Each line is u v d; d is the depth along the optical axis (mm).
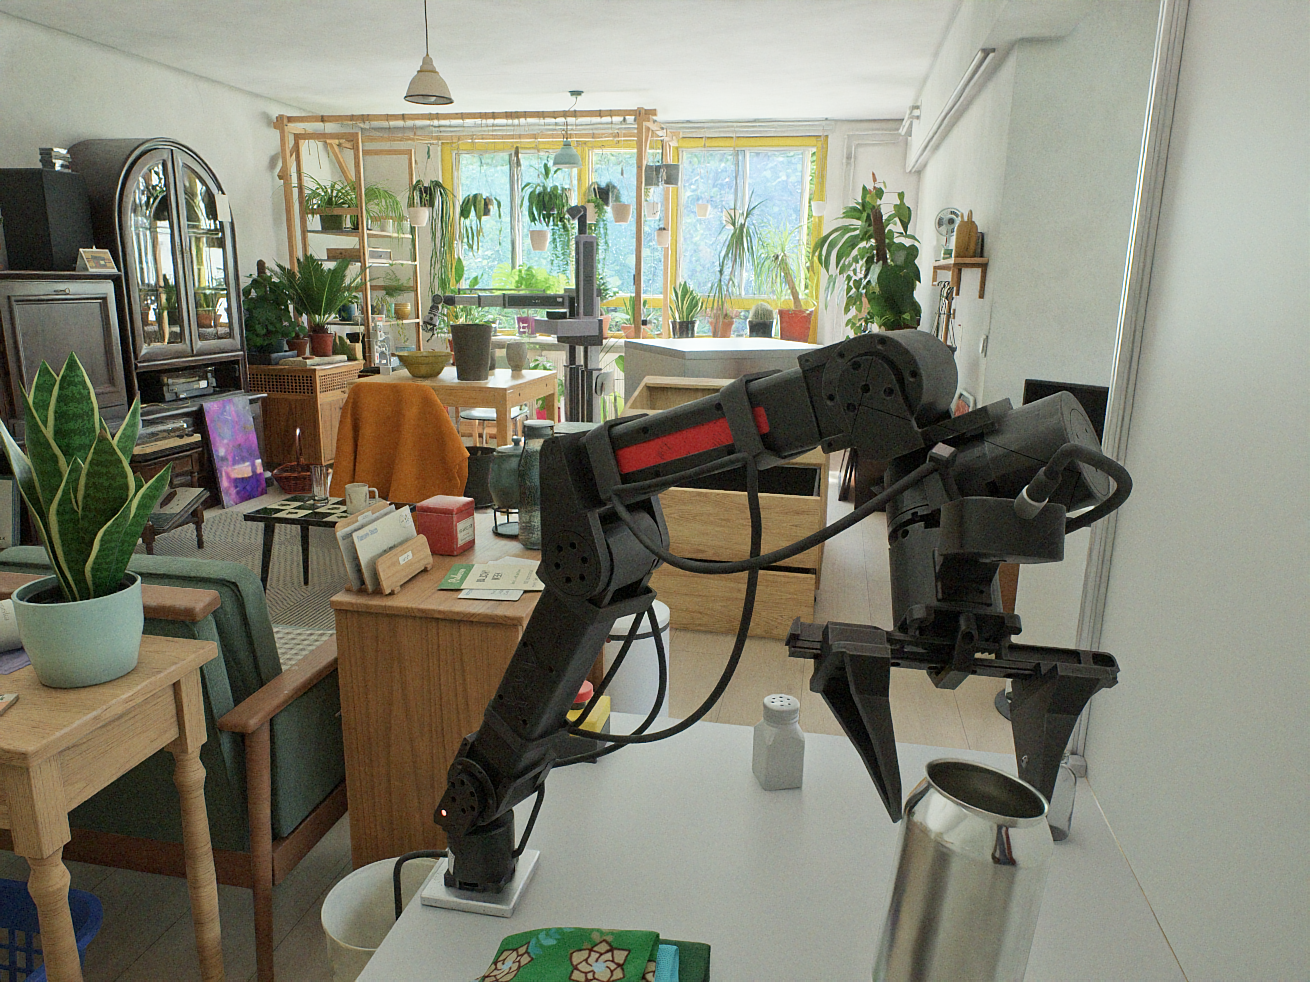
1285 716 612
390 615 1625
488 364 4982
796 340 7034
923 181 6504
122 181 4564
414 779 1695
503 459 1995
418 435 4287
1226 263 749
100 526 1227
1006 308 3322
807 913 811
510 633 1586
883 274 5215
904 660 472
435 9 4146
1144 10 3029
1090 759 1029
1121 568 964
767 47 4730
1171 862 786
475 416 5723
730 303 7322
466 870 809
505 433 4773
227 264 5362
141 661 1346
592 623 666
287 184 6391
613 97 6099
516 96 6115
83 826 1710
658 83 5641
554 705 732
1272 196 676
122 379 4580
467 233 6532
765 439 559
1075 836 930
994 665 473
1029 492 395
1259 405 676
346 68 5361
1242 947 652
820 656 471
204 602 1471
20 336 3997
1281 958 598
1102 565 1004
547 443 642
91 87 4840
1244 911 652
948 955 399
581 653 705
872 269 5240
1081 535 2605
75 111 4749
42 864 1164
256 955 1650
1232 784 682
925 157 6088
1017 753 473
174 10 4225
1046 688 455
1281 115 670
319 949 1813
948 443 506
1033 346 3333
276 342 6158
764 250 6654
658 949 725
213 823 1637
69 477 1188
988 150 3622
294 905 1938
